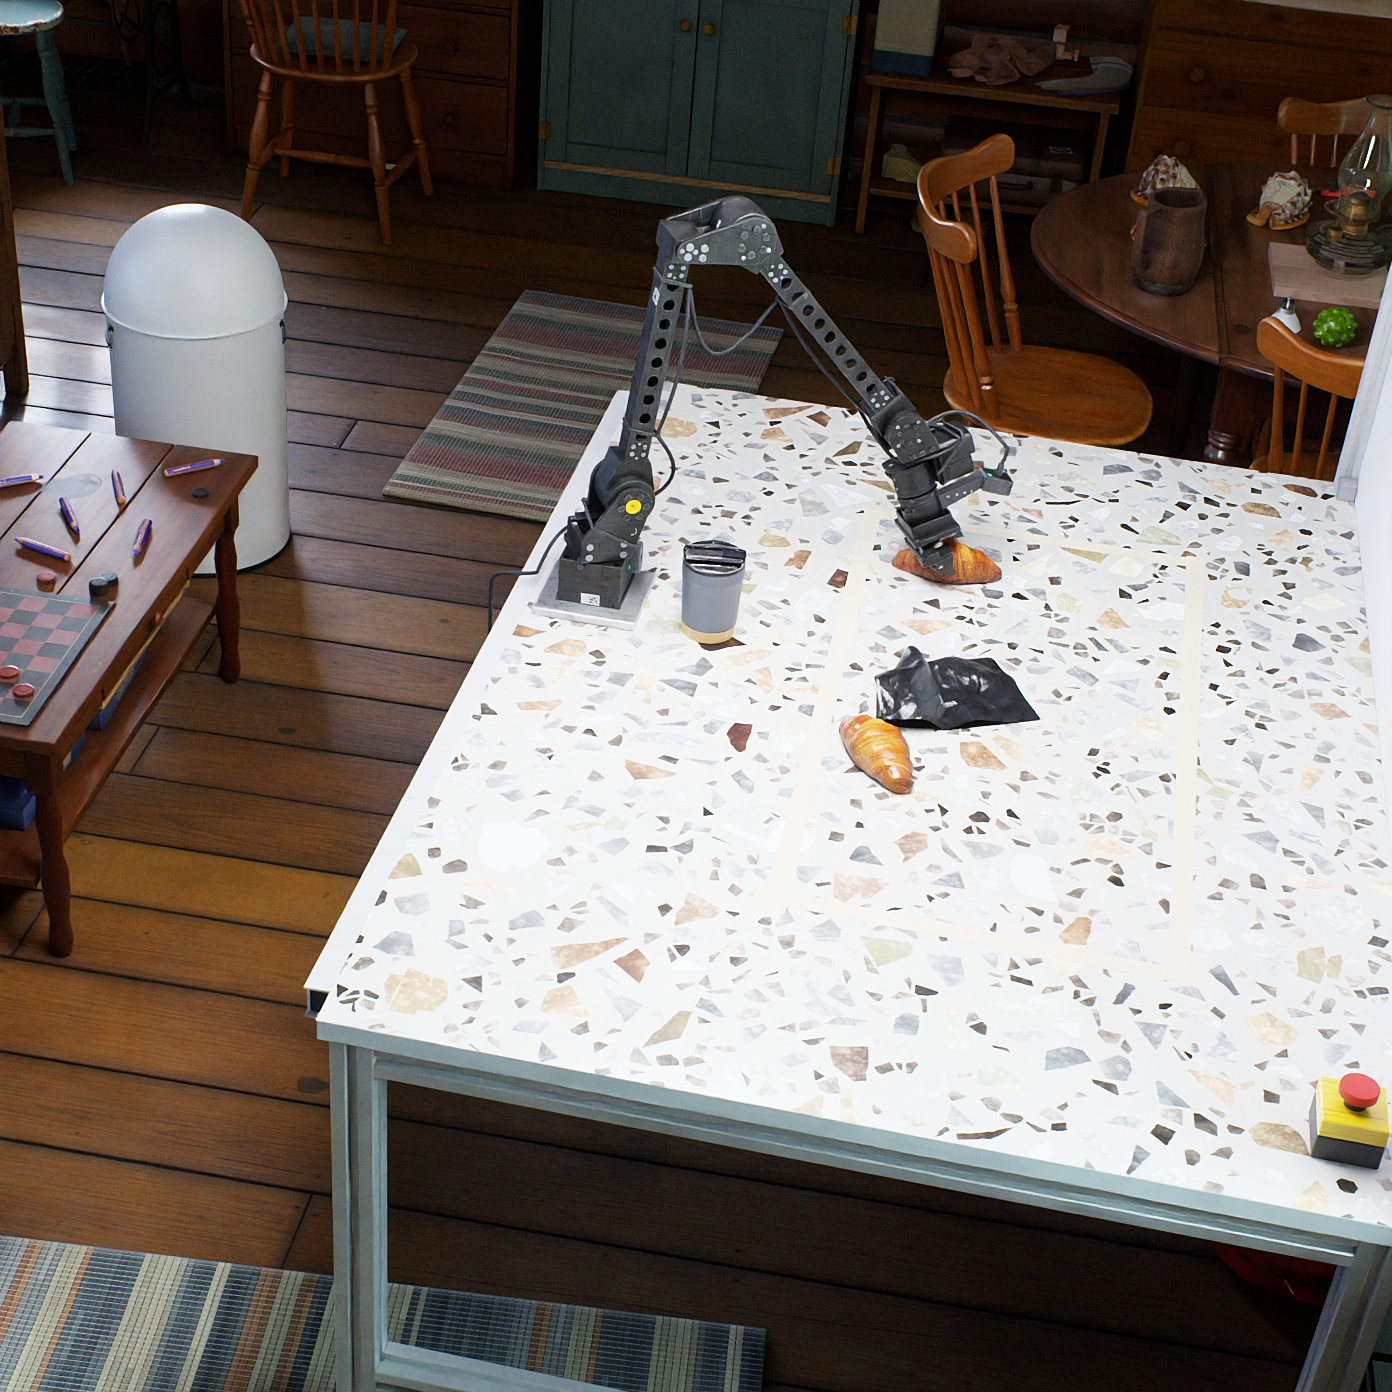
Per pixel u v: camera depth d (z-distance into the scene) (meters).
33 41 6.888
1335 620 3.220
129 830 3.888
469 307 5.780
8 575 3.683
